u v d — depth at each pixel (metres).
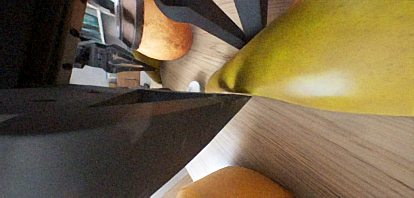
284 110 0.068
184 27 0.097
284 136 0.069
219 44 0.103
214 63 0.111
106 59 0.130
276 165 0.075
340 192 0.053
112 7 0.297
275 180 0.076
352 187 0.050
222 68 0.056
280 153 0.072
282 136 0.070
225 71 0.052
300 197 0.066
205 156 0.138
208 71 0.119
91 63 0.124
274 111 0.072
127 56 0.144
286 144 0.069
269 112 0.075
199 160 0.150
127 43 0.092
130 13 0.071
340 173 0.053
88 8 0.971
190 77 0.148
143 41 0.089
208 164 0.135
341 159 0.052
